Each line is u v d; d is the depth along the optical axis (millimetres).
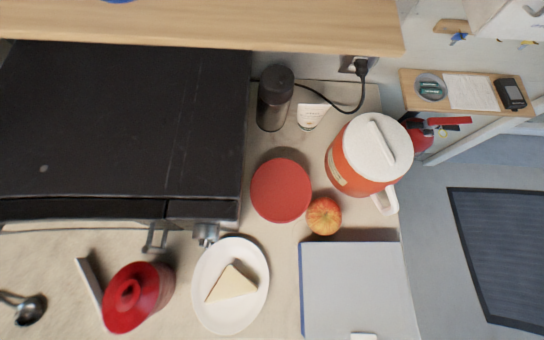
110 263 767
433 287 1534
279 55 927
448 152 1579
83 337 716
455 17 764
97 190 600
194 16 484
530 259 1622
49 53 731
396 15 510
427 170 1789
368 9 512
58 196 595
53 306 735
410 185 1744
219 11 492
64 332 719
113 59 733
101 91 694
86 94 689
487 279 1566
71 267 762
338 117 976
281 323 735
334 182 854
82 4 482
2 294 745
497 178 1795
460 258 1597
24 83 693
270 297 754
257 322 733
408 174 1772
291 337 726
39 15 468
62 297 740
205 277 757
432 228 1650
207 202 602
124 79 711
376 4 519
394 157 724
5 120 653
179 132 660
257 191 801
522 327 1512
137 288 582
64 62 722
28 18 464
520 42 842
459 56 906
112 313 578
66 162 620
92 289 710
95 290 719
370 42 481
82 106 675
